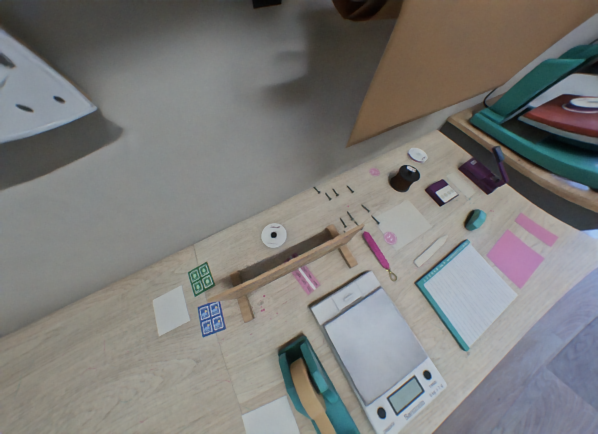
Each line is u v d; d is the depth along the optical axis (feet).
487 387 2.284
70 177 0.577
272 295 1.230
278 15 0.509
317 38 0.627
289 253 1.381
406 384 0.836
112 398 0.928
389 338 0.950
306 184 1.619
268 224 1.524
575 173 1.255
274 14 0.502
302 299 1.203
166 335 1.117
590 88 1.890
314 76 0.769
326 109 0.978
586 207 1.233
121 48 0.397
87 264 1.006
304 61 0.688
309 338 1.076
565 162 1.269
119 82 0.453
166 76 0.510
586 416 2.171
